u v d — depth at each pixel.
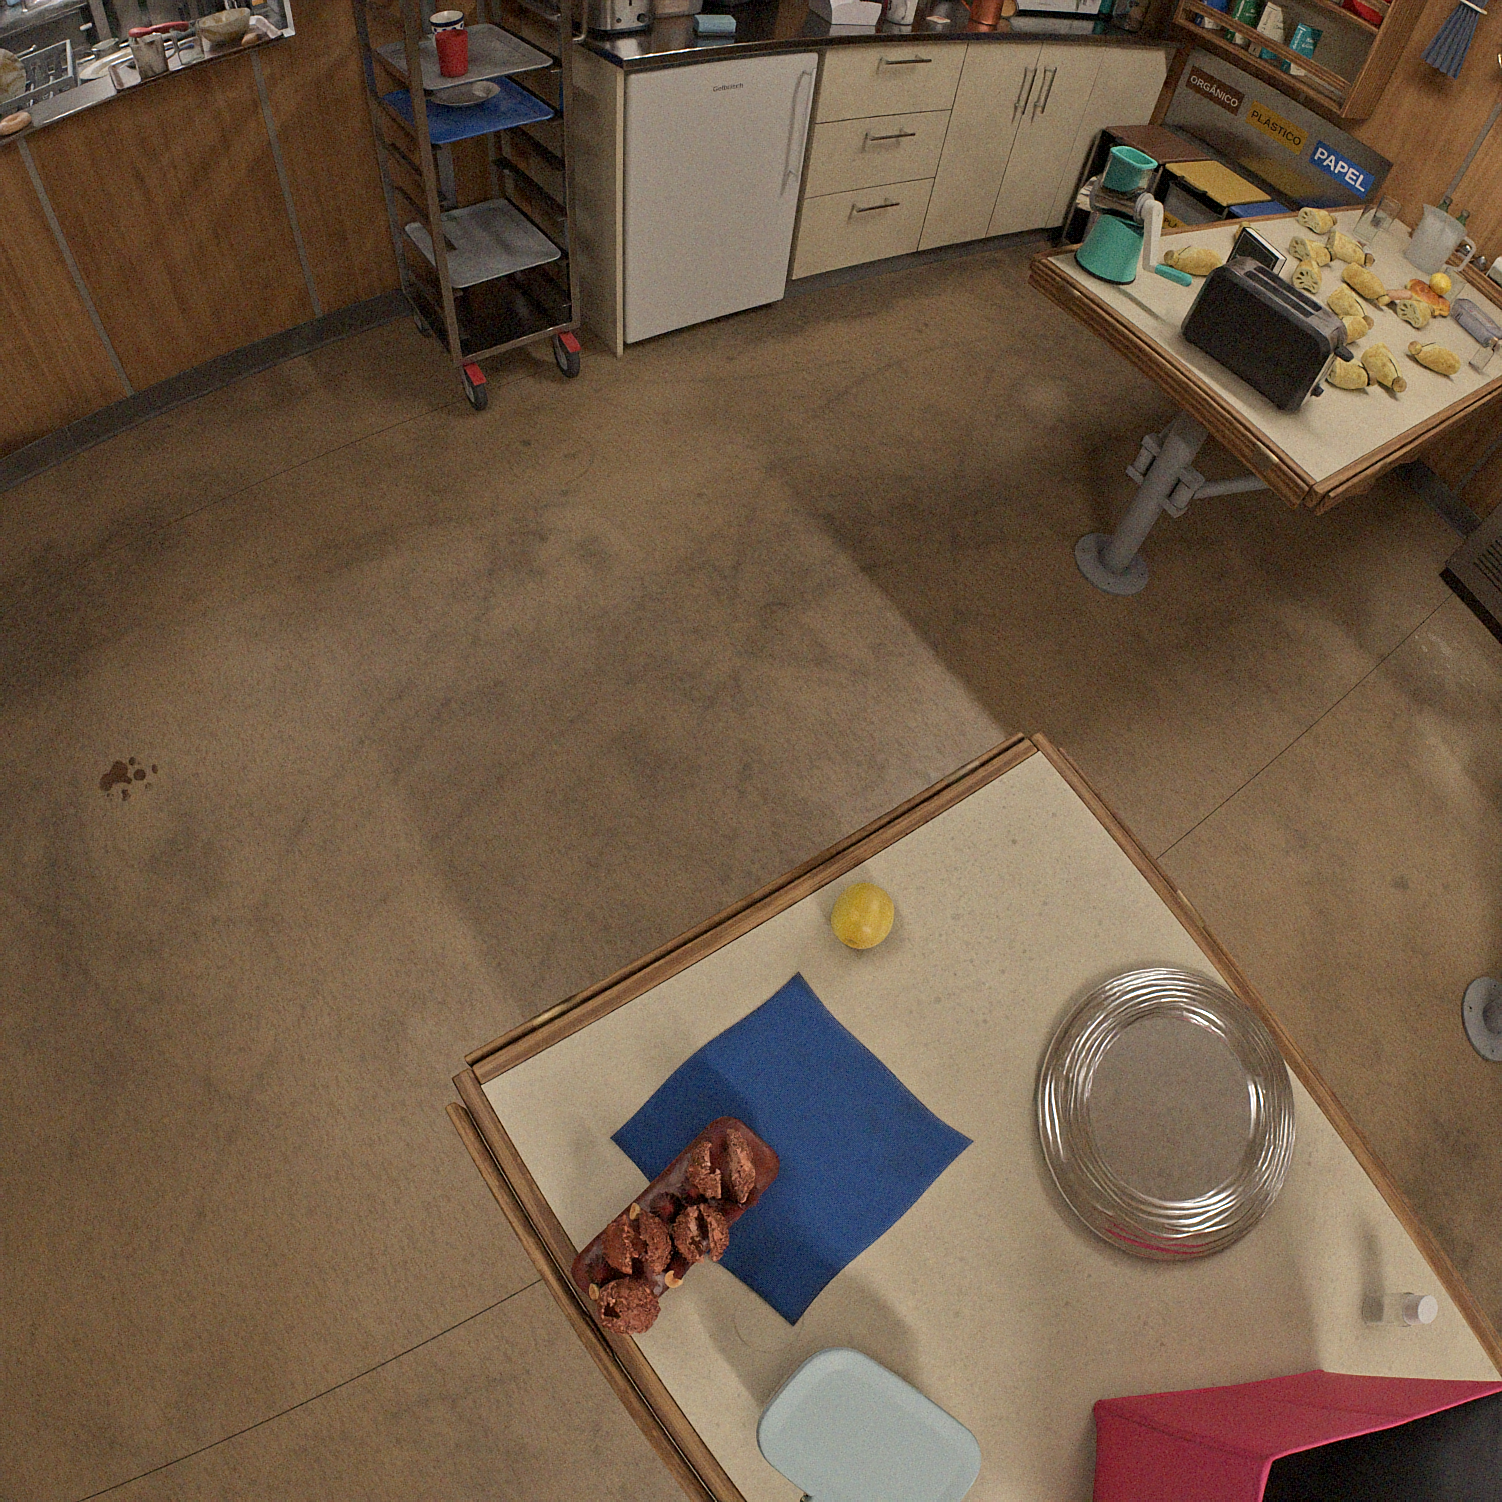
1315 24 1.994
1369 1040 1.637
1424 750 2.037
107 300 1.874
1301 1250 0.755
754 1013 0.845
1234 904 1.772
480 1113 0.776
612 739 1.836
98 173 1.601
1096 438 2.475
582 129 1.950
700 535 2.127
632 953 1.624
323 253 2.173
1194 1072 0.840
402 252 2.172
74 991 1.456
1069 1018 0.855
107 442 2.168
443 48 1.516
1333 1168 0.799
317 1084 1.444
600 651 1.939
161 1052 1.429
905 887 0.924
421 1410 1.196
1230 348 1.438
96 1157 1.315
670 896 1.684
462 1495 1.133
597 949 1.621
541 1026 0.831
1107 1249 0.754
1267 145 2.399
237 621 1.900
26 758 1.678
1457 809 1.955
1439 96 1.820
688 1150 0.734
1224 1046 0.856
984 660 2.021
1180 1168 0.790
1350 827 1.896
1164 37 2.349
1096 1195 0.767
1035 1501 0.632
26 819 1.610
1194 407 1.464
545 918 1.640
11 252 1.599
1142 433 2.518
